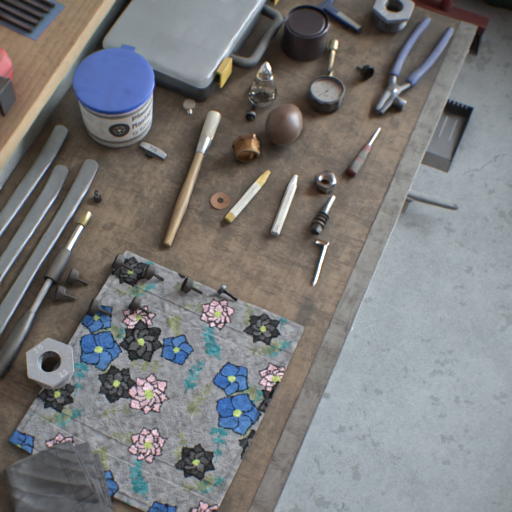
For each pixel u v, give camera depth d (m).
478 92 2.500
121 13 1.508
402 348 2.146
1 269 1.273
